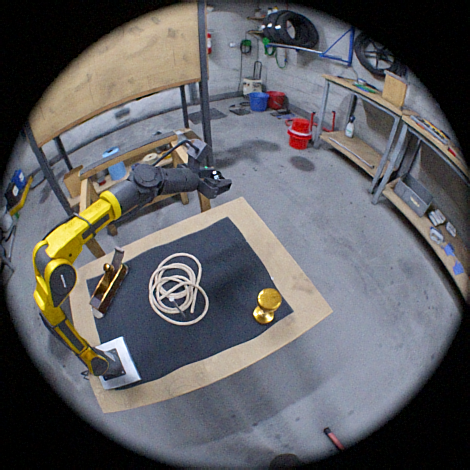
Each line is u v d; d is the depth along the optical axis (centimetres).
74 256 28.3
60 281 24.5
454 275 101.0
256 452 65.4
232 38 234.9
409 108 129.4
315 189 178.4
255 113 280.5
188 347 55.2
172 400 85.2
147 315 60.7
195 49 96.8
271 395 88.2
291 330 58.3
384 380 83.2
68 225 28.8
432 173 140.1
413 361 85.5
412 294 115.9
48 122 77.7
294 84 256.3
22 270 125.7
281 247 75.7
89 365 33.9
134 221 158.4
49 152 219.1
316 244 144.5
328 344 103.6
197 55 101.1
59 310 26.5
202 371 51.2
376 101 120.7
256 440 70.8
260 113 280.9
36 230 155.5
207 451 65.6
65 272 25.2
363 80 145.1
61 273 24.5
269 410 82.6
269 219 157.9
